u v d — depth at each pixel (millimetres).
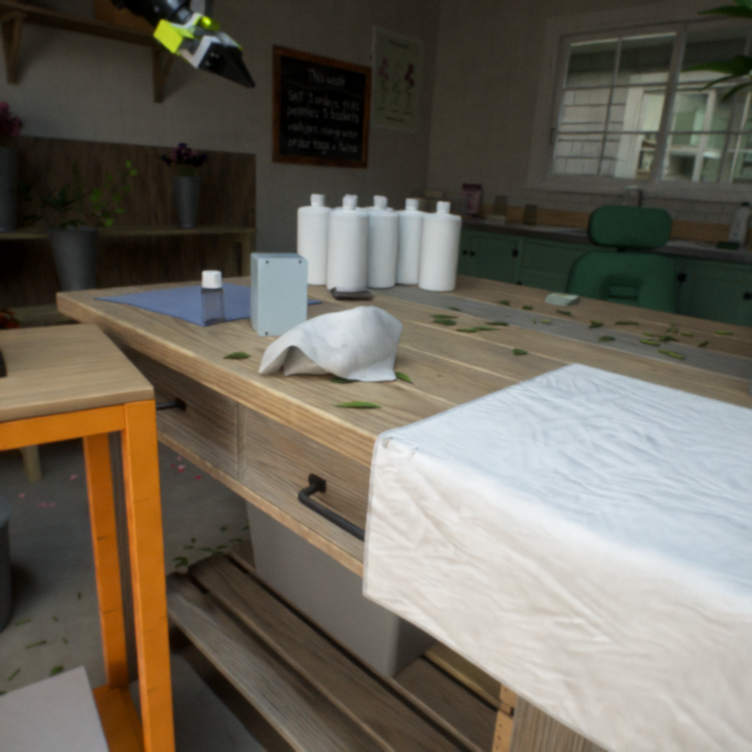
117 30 2672
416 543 593
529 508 500
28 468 2238
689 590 417
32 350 864
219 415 896
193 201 3036
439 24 4399
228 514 2118
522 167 4143
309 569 1337
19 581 1724
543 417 693
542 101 3949
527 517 499
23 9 2390
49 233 2432
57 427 701
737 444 648
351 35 3869
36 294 2914
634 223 2250
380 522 621
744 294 2795
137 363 1063
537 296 1457
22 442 684
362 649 1269
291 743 1098
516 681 534
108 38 2859
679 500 523
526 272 3591
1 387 720
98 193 2441
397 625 1181
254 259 947
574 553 470
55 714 1028
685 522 489
